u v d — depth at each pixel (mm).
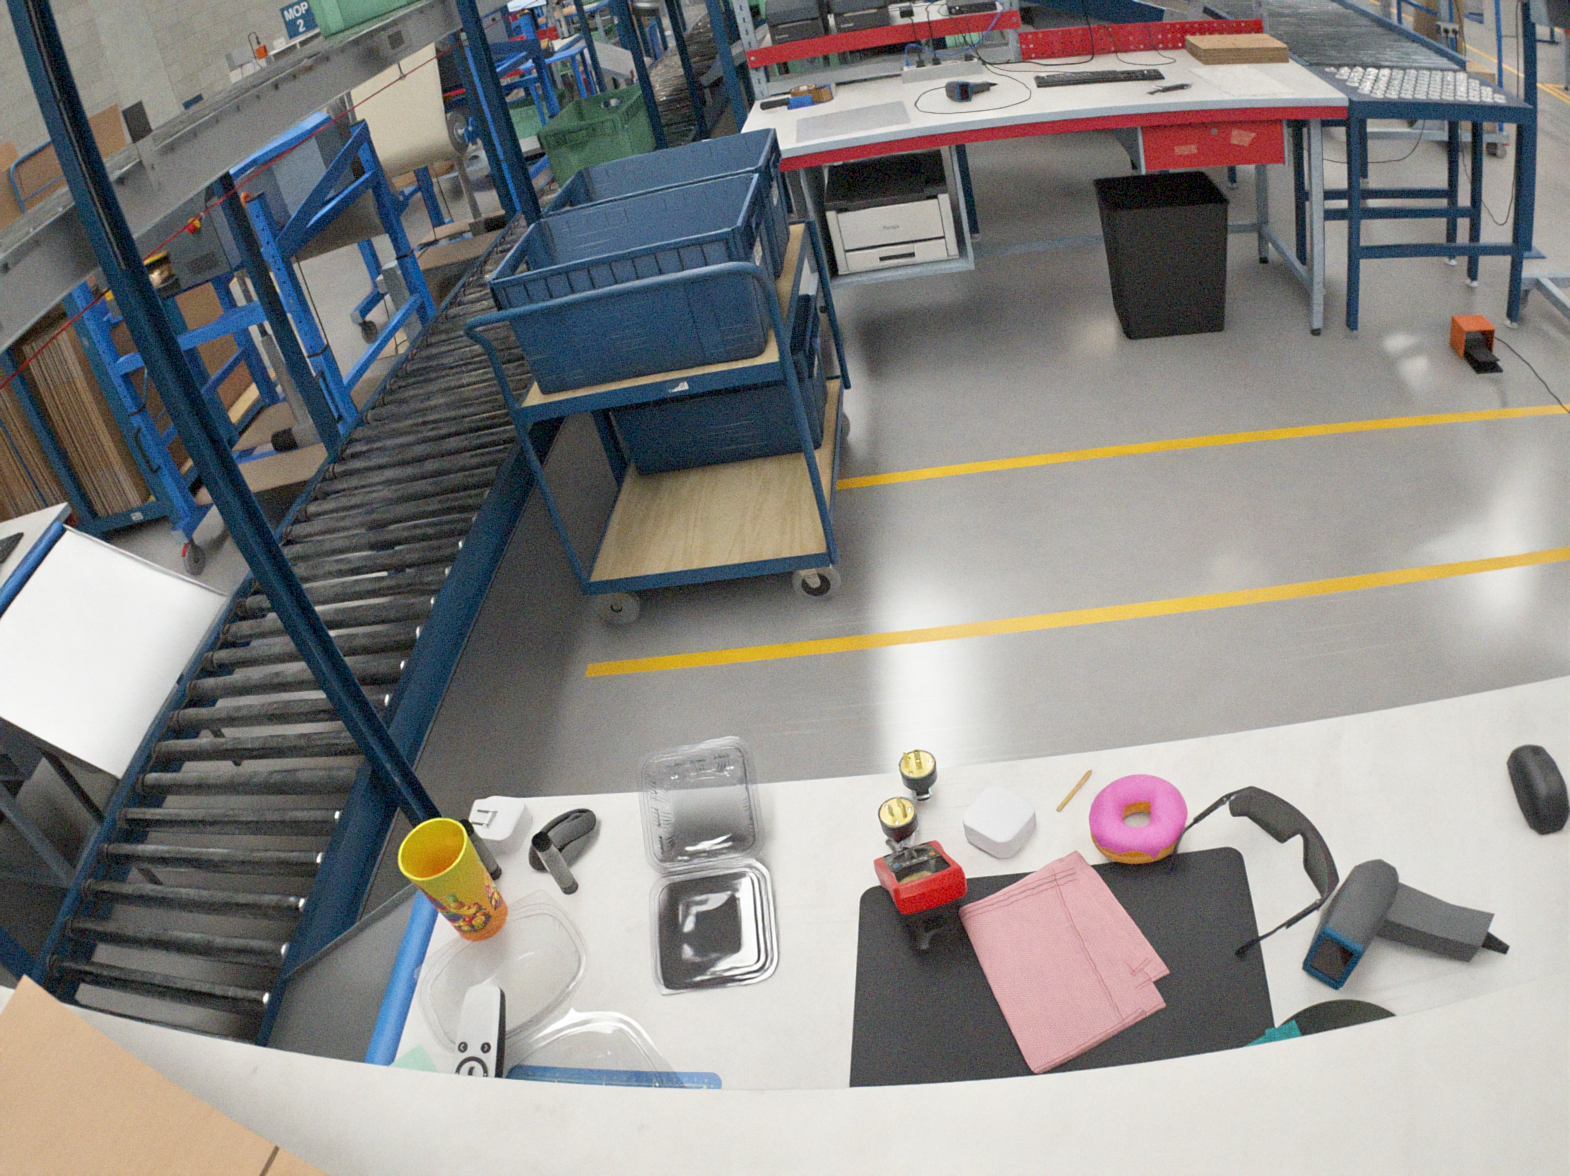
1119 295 3499
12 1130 290
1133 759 1084
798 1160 290
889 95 3374
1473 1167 222
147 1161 279
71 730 2006
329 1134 319
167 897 1698
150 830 1902
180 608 2380
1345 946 779
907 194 3226
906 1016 914
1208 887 937
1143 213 3210
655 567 2774
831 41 3509
